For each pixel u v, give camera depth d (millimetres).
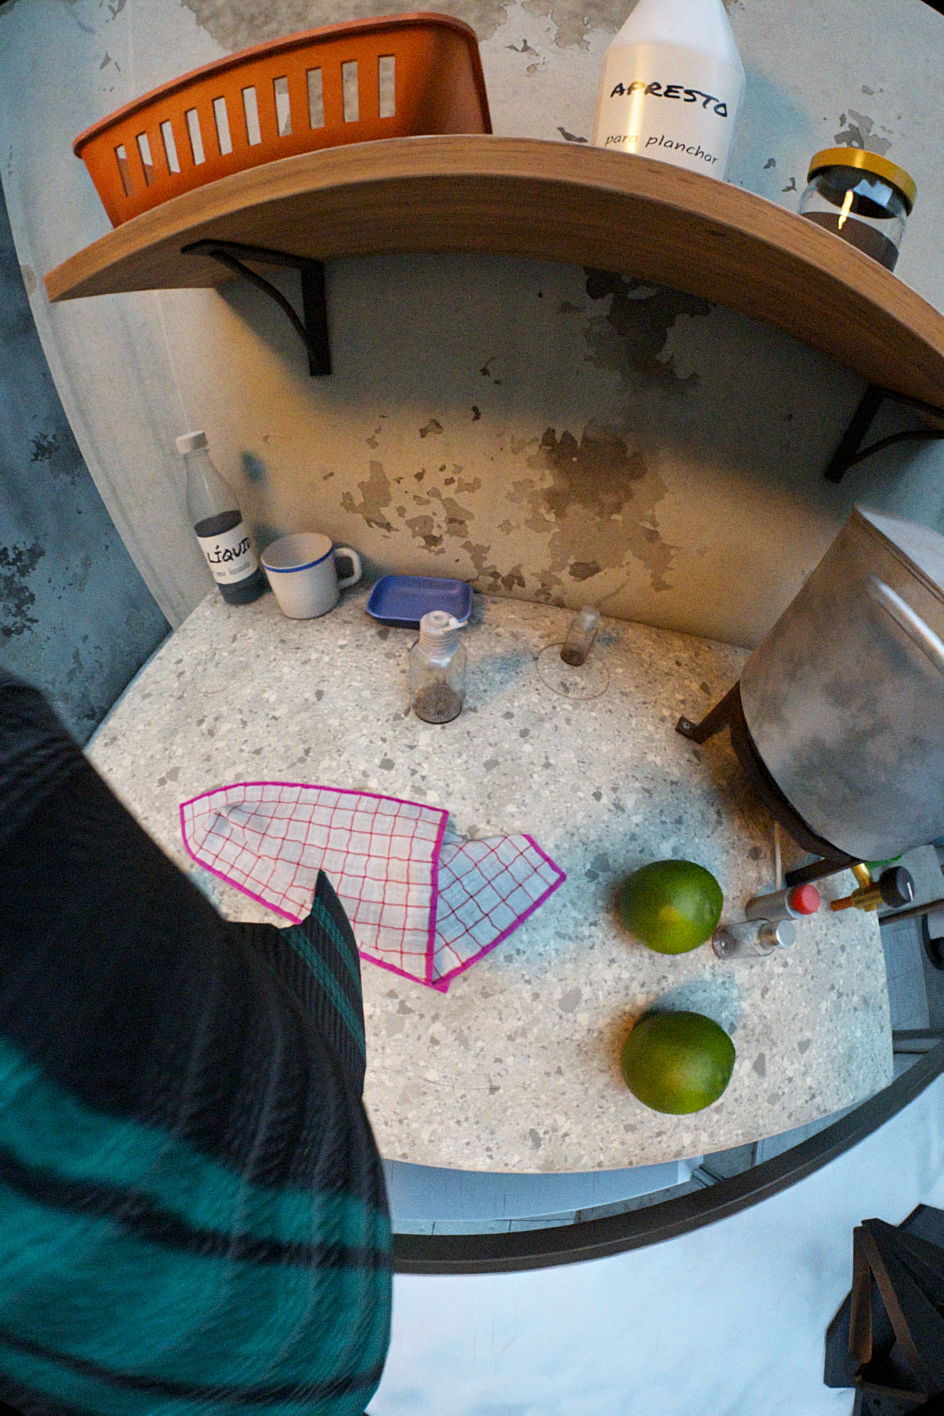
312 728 336
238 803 280
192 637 403
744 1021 189
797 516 304
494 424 311
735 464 285
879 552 129
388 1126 150
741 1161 453
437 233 138
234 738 322
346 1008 115
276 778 302
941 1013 551
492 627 439
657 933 194
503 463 343
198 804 277
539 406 290
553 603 480
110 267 78
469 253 183
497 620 448
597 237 116
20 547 724
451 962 224
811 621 189
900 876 175
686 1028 154
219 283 184
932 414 121
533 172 63
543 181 67
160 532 450
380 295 217
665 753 344
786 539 329
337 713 349
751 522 328
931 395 100
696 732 347
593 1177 389
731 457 281
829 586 174
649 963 226
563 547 412
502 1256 93
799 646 199
